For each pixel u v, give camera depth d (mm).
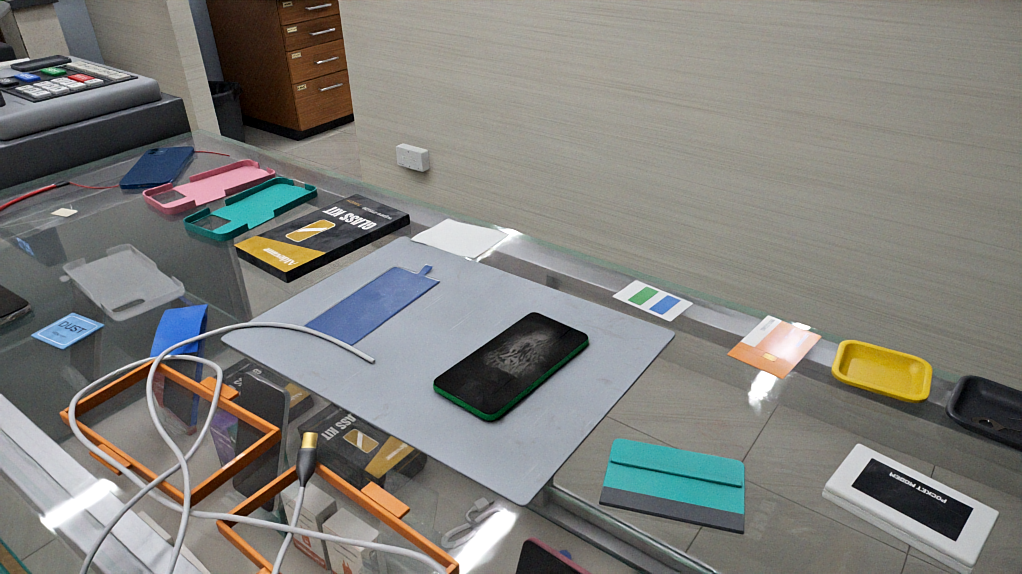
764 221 1787
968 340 1614
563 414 579
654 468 525
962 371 1653
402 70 2320
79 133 1070
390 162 2558
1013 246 1477
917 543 464
